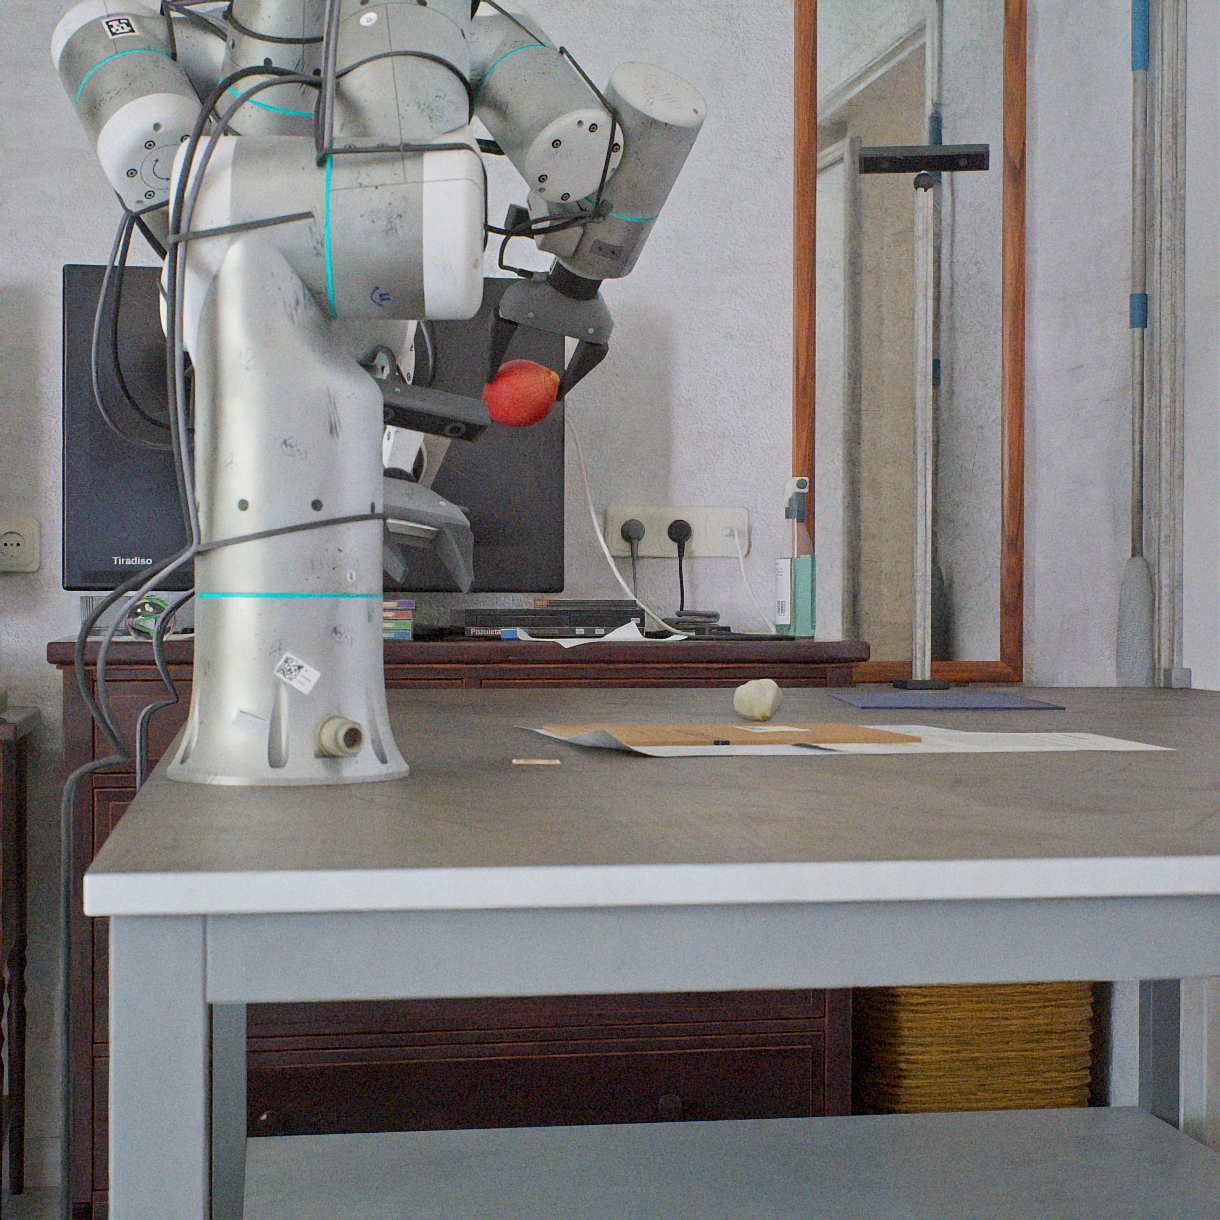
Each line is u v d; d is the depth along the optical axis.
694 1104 3.037
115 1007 0.934
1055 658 3.548
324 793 1.300
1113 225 3.326
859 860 0.979
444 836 1.071
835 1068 3.083
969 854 1.004
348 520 1.379
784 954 0.981
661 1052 3.028
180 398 1.361
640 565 3.504
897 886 0.979
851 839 1.064
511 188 3.458
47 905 3.332
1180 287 2.880
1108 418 3.343
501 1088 2.985
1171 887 1.000
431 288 1.389
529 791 1.318
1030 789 1.344
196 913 0.940
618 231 2.058
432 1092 2.967
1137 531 3.168
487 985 0.960
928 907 0.992
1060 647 3.527
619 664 3.009
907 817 1.171
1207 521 2.811
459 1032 2.980
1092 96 3.405
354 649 1.387
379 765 1.387
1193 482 2.854
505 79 1.985
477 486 3.202
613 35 3.486
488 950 0.960
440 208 1.369
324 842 1.043
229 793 1.298
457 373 3.195
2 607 3.315
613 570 3.305
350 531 1.384
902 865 0.979
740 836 1.075
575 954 0.966
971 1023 3.210
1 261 3.309
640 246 2.091
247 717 1.364
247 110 1.720
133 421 3.106
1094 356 3.395
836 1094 3.084
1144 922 1.008
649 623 3.508
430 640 3.011
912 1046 3.202
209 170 1.369
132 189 1.802
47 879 3.332
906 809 1.215
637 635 3.177
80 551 3.095
